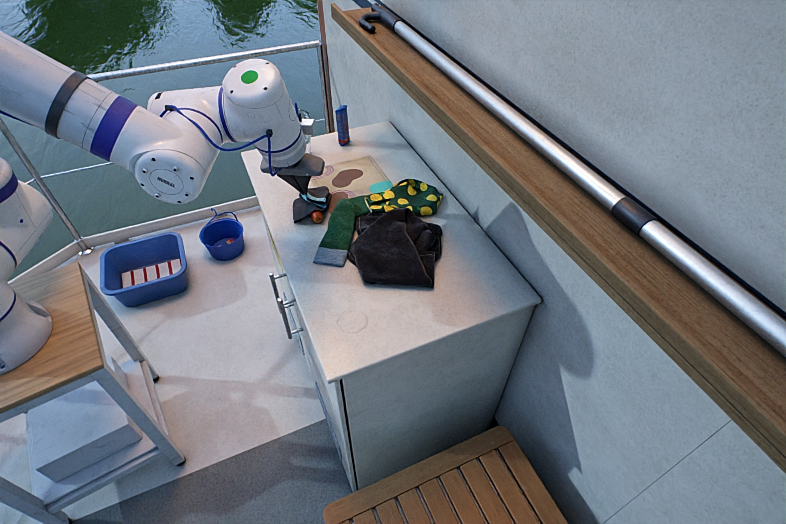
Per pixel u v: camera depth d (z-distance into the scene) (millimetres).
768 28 449
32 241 1028
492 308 922
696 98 534
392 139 1366
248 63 770
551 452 1105
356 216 1110
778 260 502
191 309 1838
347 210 1094
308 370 1651
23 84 603
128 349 1450
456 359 989
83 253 2043
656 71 570
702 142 542
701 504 709
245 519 1311
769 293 522
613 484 908
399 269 960
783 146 466
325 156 1299
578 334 871
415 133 1297
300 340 1502
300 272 985
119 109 659
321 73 1955
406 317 904
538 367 1045
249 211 2269
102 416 1258
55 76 621
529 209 645
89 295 1172
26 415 1377
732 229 539
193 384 1607
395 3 1176
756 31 459
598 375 852
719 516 683
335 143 1347
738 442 616
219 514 1319
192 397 1572
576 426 970
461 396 1145
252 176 1227
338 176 1228
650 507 824
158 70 1691
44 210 1056
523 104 824
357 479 1237
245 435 1482
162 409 1541
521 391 1157
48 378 969
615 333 776
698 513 721
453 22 956
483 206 1063
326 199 1141
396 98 1350
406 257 975
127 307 1841
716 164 535
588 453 958
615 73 626
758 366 468
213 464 1416
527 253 951
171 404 1553
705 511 706
